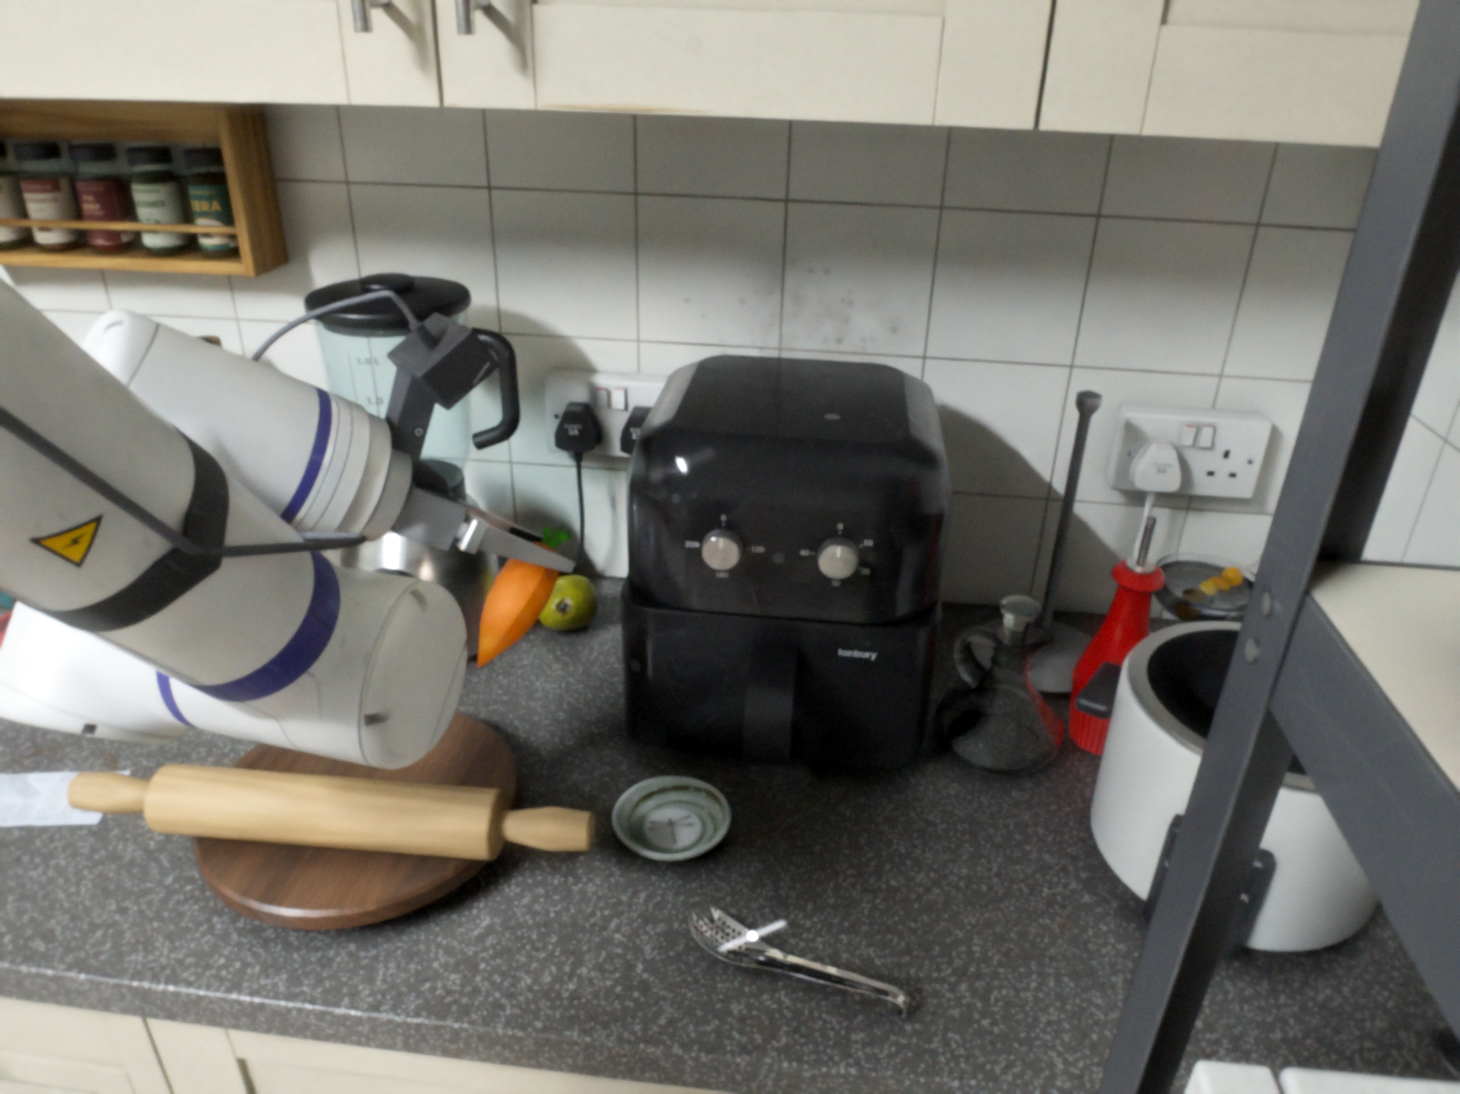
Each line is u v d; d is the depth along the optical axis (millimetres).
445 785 763
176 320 1135
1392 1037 690
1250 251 981
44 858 802
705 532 804
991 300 1029
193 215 1033
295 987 705
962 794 901
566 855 824
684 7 661
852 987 701
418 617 518
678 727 895
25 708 519
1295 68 634
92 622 386
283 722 508
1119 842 780
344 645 494
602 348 1097
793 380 924
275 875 742
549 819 745
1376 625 301
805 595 820
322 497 620
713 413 844
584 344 1097
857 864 824
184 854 812
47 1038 798
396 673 504
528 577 750
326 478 617
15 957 718
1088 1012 705
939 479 805
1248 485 1053
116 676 526
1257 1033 692
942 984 723
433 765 855
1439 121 254
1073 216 984
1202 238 980
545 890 791
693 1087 685
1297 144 933
